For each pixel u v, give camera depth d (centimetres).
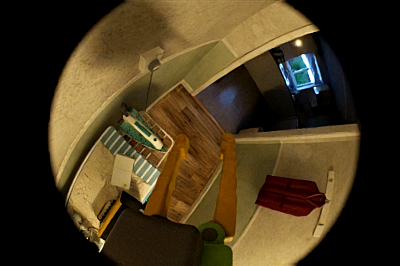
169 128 139.3
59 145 12.8
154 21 15.8
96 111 27.3
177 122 145.8
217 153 181.0
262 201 85.0
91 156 31.1
